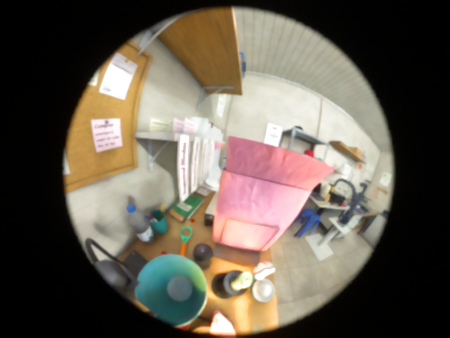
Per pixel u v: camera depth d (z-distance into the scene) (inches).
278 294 12.08
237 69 9.97
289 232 44.70
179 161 7.62
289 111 40.55
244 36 12.37
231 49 5.77
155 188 13.07
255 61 26.28
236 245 11.45
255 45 16.16
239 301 4.05
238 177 7.90
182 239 11.31
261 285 5.04
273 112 43.10
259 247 10.82
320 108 33.64
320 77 18.08
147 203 11.32
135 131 7.00
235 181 8.07
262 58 23.03
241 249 11.86
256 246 10.82
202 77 12.93
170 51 4.88
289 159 5.39
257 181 7.68
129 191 7.87
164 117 11.17
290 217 8.19
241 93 18.41
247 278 3.16
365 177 31.73
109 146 4.35
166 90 8.96
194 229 14.37
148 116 8.32
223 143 23.02
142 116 7.44
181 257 6.39
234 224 9.83
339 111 28.69
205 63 8.79
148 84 5.85
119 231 5.47
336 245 25.14
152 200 12.49
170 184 17.32
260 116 45.53
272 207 8.19
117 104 3.63
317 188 43.10
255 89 40.32
